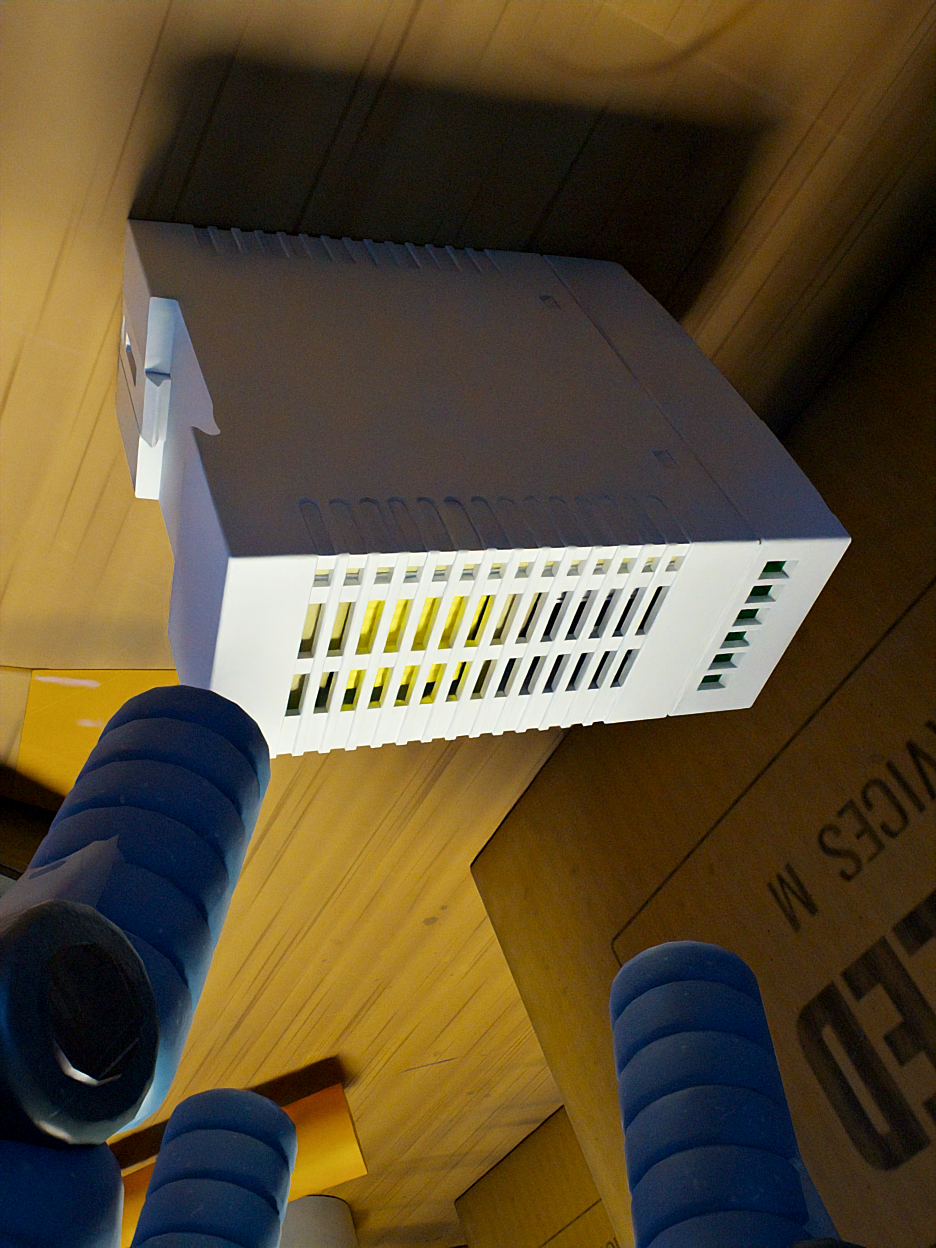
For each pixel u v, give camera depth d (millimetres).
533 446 177
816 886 269
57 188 191
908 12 221
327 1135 440
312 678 161
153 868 86
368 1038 465
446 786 355
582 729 348
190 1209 124
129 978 74
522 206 223
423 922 412
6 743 279
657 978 117
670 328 220
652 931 314
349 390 175
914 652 253
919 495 255
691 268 246
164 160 194
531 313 210
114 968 74
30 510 234
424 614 165
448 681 172
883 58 226
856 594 267
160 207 199
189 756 97
